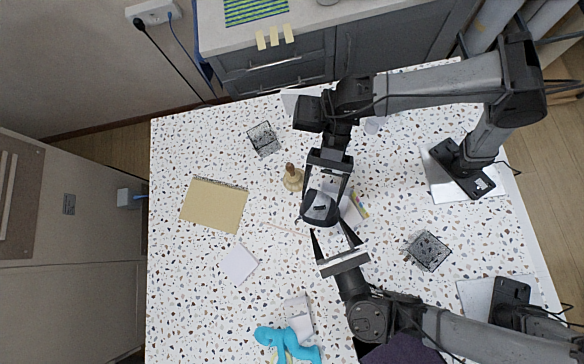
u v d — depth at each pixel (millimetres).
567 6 898
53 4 1042
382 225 743
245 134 889
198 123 931
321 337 699
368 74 424
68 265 788
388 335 387
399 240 726
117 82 1503
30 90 1471
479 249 688
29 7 1041
